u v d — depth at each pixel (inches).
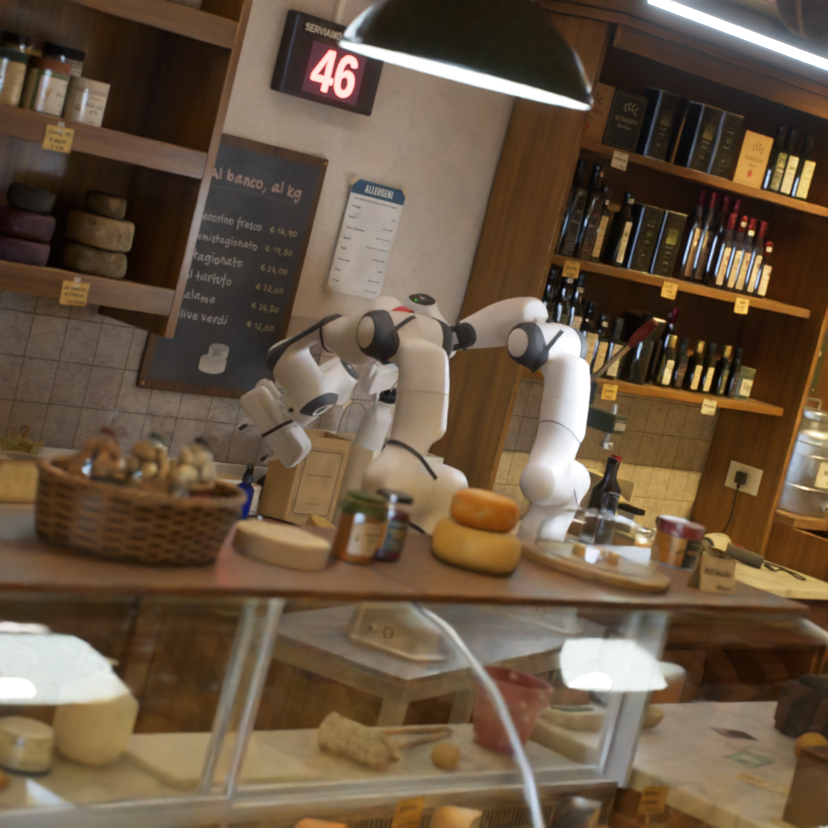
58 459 114.91
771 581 274.31
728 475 294.45
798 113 292.38
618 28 242.94
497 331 221.26
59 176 208.40
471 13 114.53
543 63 114.75
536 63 114.42
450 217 249.42
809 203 282.76
